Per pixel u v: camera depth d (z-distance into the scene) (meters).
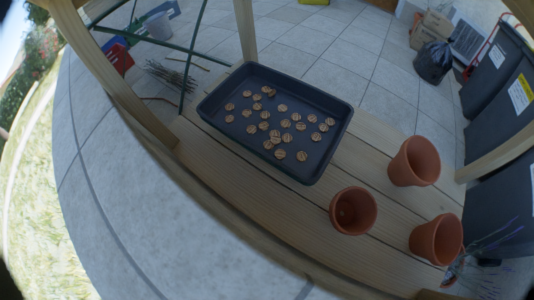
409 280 0.296
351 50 1.206
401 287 0.290
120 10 1.215
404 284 0.293
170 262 0.128
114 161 0.180
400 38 1.384
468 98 0.853
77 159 0.181
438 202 0.392
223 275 0.126
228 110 0.522
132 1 1.273
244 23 0.488
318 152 0.455
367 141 0.504
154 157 0.189
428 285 0.270
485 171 0.283
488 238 0.293
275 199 0.435
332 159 0.481
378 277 0.318
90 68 0.186
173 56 1.254
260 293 0.118
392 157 0.475
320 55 1.163
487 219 0.356
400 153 0.369
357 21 1.495
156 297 0.107
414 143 0.393
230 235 0.144
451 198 0.393
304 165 0.439
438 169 0.329
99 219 0.141
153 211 0.152
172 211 0.153
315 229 0.396
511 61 0.301
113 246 0.127
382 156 0.479
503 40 0.333
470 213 0.501
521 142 0.133
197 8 1.818
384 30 1.439
